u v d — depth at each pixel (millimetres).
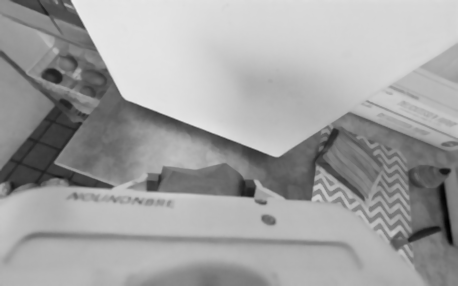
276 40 191
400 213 501
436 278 458
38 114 1214
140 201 106
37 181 1127
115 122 451
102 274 59
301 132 317
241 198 124
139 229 87
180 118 416
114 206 100
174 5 192
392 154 567
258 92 265
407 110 520
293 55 199
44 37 1052
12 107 1052
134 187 139
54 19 384
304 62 202
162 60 270
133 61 293
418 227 498
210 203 113
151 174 159
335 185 496
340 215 118
